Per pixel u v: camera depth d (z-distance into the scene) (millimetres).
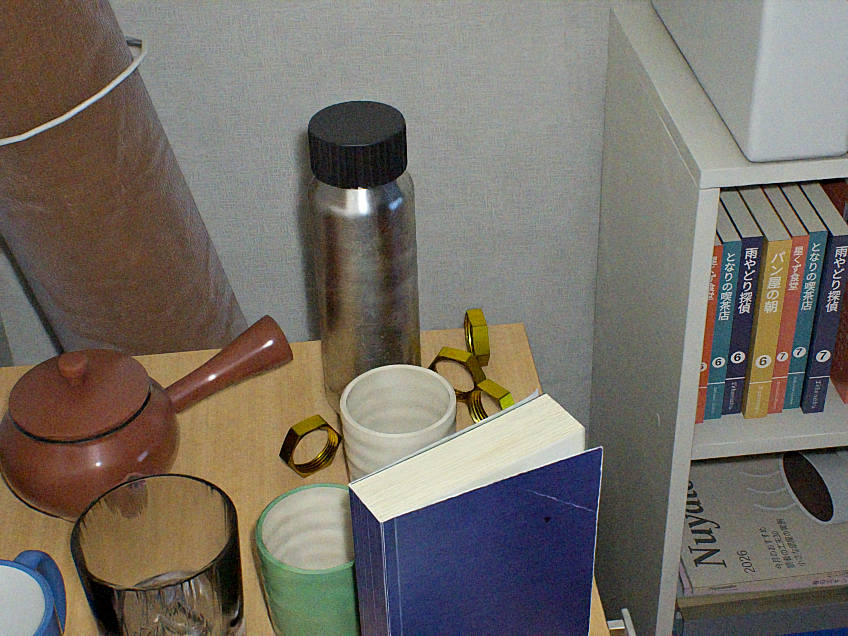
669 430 1114
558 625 679
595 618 768
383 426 850
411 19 1210
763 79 912
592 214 1348
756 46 906
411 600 618
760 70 910
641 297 1174
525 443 621
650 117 1088
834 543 1293
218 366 864
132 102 1004
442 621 636
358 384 820
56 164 981
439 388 822
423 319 1399
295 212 1311
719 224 1058
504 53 1238
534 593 657
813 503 1338
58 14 937
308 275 1354
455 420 806
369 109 830
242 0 1184
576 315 1417
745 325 1090
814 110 929
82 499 801
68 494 799
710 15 1004
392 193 823
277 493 860
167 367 971
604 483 1416
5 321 1348
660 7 1145
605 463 1402
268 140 1264
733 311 1076
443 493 596
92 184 997
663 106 1044
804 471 1376
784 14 885
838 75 915
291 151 1273
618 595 1392
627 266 1219
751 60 919
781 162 962
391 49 1224
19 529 840
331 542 766
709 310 1068
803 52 903
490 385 885
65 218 1005
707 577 1263
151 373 965
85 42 957
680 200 1018
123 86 994
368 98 1250
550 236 1357
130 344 1076
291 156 1276
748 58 925
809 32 895
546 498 622
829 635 1297
